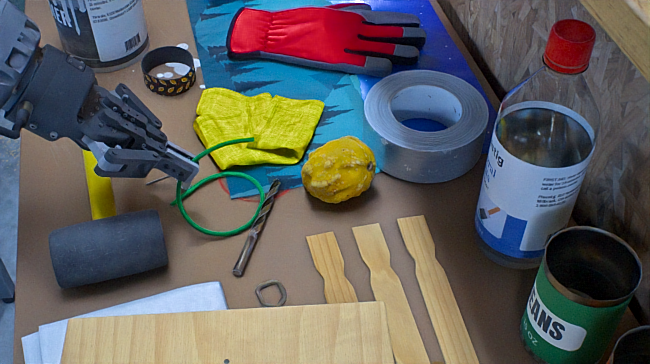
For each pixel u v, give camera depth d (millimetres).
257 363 424
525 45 867
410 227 772
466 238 766
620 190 728
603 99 729
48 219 785
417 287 725
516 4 871
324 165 756
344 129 875
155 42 993
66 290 724
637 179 697
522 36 871
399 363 666
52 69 643
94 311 708
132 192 811
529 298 664
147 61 939
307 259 749
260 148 828
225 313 447
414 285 727
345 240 765
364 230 769
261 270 740
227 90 909
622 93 696
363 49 943
